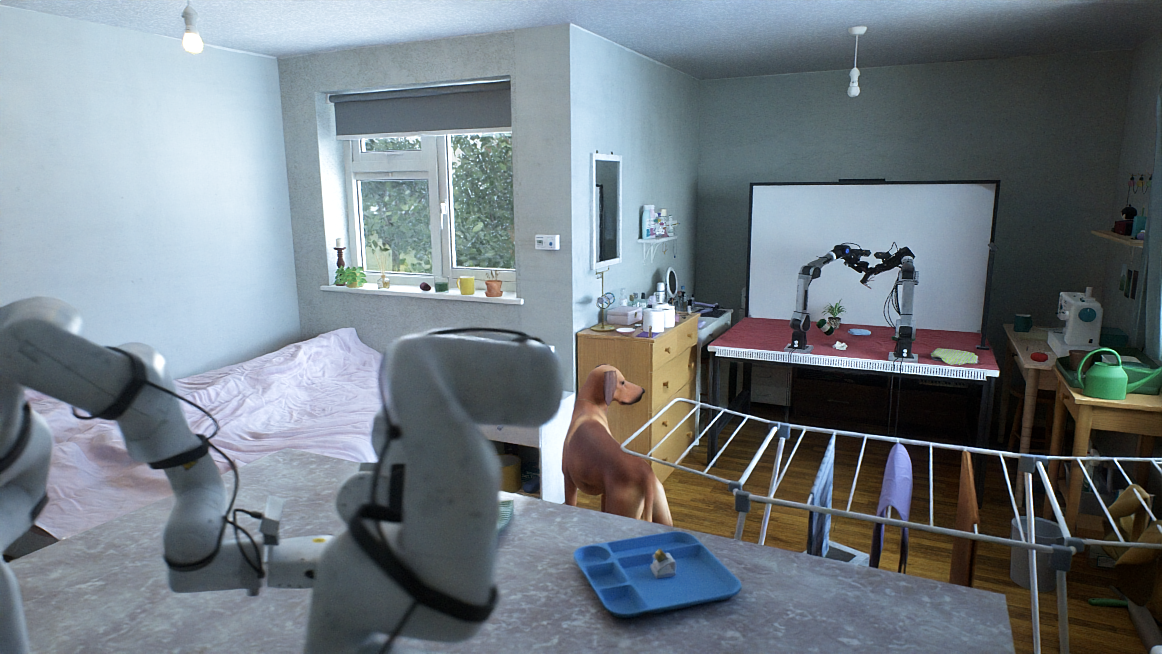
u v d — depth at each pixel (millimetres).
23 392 954
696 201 5495
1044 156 4512
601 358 3671
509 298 3797
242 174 4069
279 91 4254
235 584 1118
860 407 4838
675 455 4025
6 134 3017
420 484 618
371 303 4244
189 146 3765
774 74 5109
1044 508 3476
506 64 3586
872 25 3536
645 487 2565
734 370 5416
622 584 1352
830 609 1305
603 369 3151
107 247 3426
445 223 4179
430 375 637
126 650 1210
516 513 1700
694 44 3972
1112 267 4308
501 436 3521
